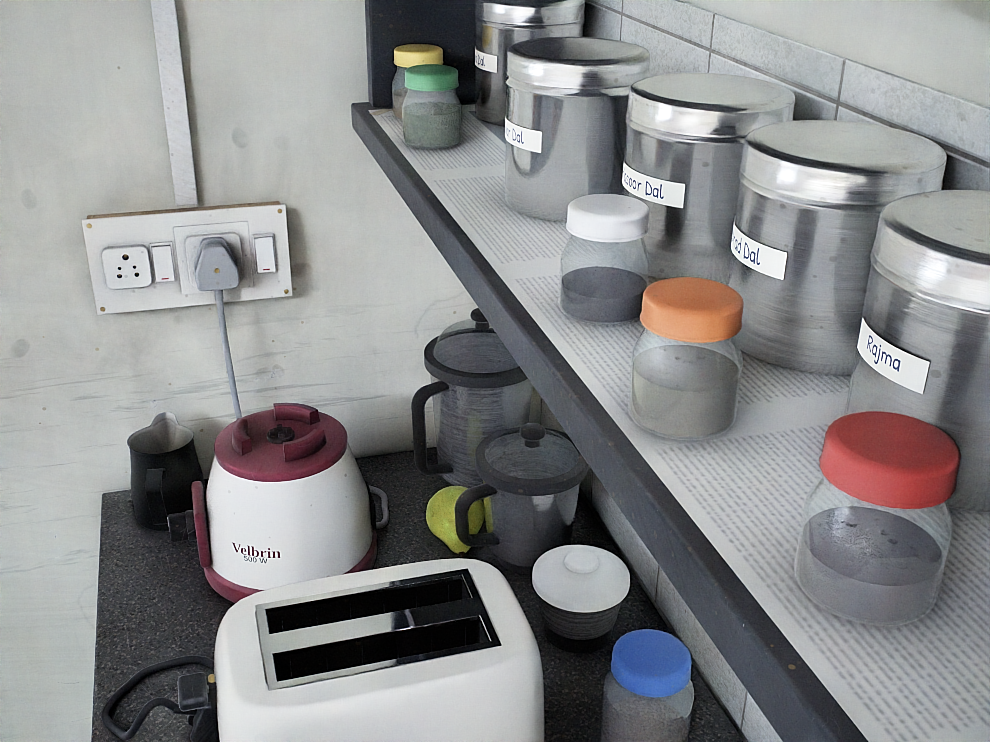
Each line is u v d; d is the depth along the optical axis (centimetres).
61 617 147.3
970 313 48.8
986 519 52.4
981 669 43.1
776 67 84.6
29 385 131.9
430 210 92.9
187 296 129.6
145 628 116.6
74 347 131.5
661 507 52.9
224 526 115.7
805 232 62.4
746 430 59.7
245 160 127.5
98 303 126.9
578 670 111.8
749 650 45.1
